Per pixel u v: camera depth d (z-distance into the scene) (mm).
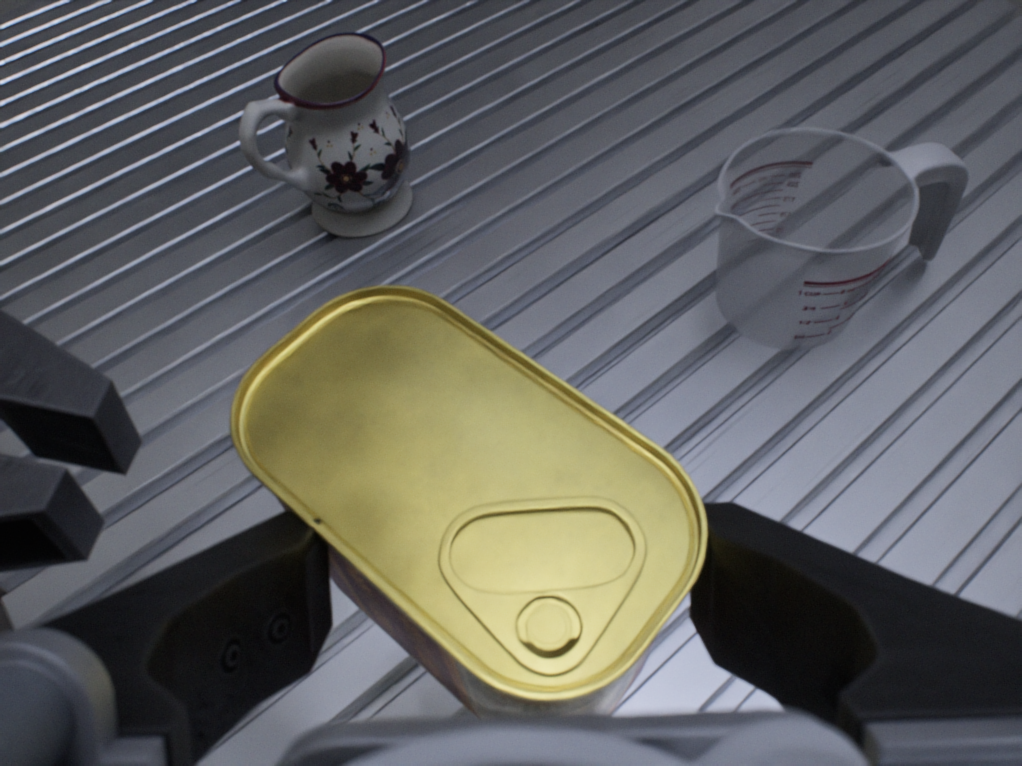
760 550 134
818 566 127
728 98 563
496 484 159
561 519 154
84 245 511
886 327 430
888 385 407
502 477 159
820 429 394
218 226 524
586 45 616
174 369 448
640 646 137
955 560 350
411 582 148
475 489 158
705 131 546
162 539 382
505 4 661
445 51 623
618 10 650
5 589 377
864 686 91
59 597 364
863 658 107
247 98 601
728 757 61
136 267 502
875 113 559
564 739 57
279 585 138
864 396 404
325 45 459
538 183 520
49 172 562
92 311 475
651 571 148
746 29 618
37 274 498
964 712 85
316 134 442
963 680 91
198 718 120
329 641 350
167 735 85
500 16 656
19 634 81
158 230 516
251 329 468
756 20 623
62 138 586
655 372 421
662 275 463
